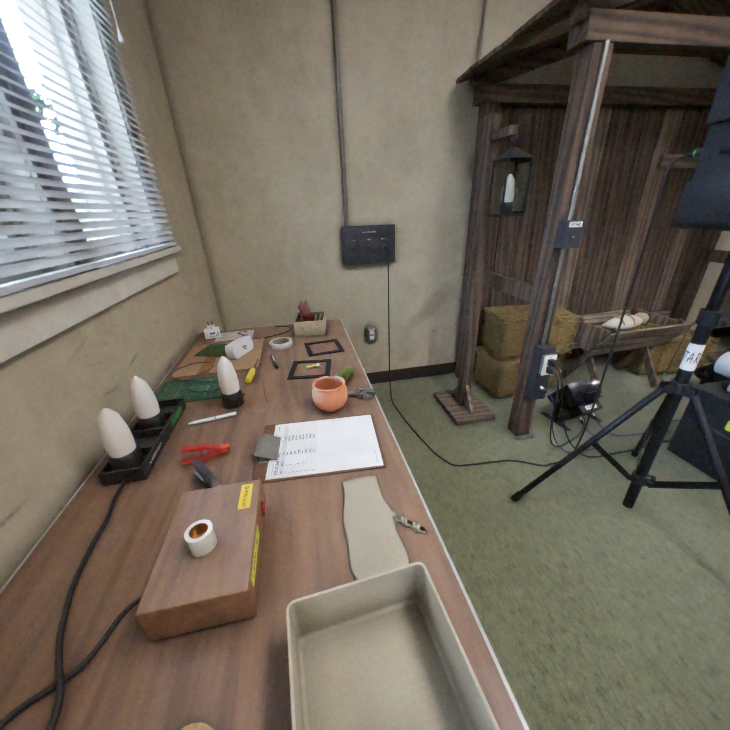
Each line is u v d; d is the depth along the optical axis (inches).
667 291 112.90
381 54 72.36
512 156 57.12
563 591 48.04
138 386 34.09
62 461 28.77
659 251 105.27
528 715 36.58
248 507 23.52
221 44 66.51
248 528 21.97
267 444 33.28
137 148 50.07
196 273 72.76
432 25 72.05
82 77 44.11
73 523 26.40
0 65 25.16
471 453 75.41
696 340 44.69
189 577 19.14
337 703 16.06
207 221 78.93
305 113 74.01
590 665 40.29
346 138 77.60
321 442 34.17
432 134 80.88
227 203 78.22
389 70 73.84
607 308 110.51
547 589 48.37
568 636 43.06
